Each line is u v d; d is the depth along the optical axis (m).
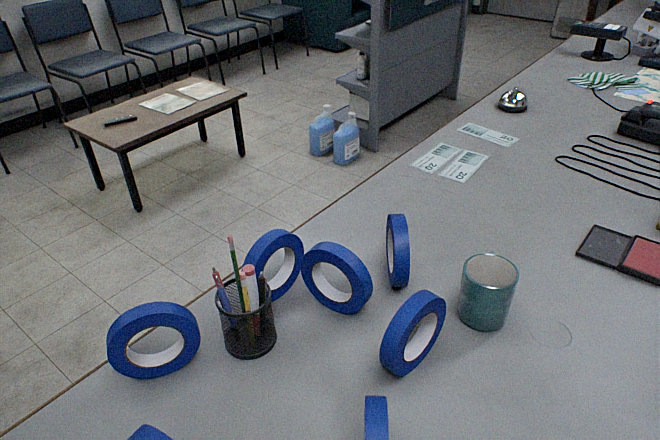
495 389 0.694
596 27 1.752
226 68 4.671
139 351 0.768
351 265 0.745
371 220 1.032
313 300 0.847
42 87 3.119
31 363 1.910
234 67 4.687
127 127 2.623
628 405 0.667
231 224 2.617
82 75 3.279
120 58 3.521
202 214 2.701
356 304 0.782
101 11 3.806
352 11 5.087
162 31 4.255
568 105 1.478
